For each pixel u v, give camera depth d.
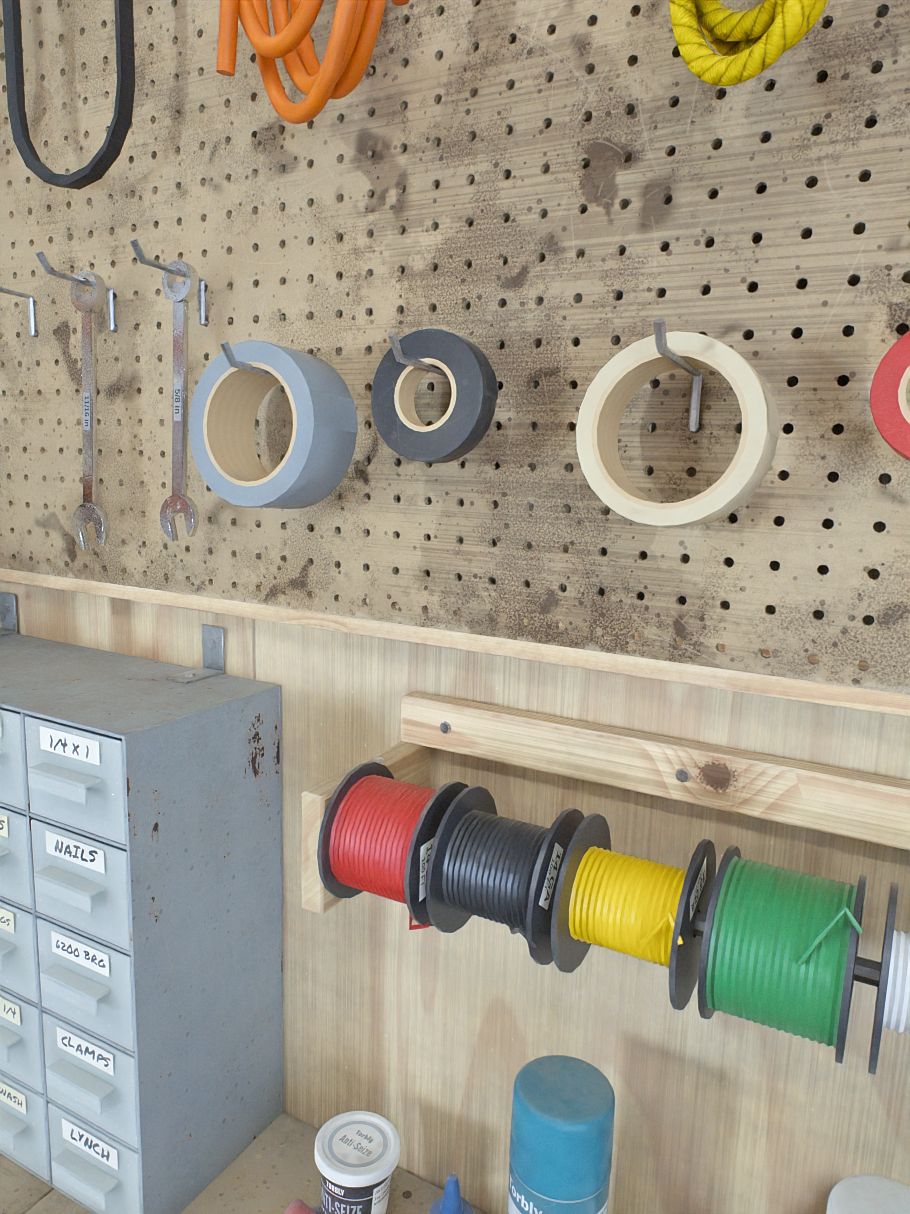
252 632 0.722
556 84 0.509
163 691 0.679
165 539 0.719
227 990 0.691
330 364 0.614
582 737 0.565
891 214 0.436
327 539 0.637
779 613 0.489
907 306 0.438
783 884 0.422
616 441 0.494
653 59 0.480
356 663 0.672
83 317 0.689
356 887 0.534
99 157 0.638
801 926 0.402
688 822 0.559
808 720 0.514
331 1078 0.749
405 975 0.692
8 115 0.739
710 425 0.493
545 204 0.522
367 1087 0.730
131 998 0.655
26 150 0.678
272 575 0.668
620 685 0.569
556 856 0.474
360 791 0.534
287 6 0.548
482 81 0.530
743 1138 0.571
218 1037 0.688
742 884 0.425
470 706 0.610
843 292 0.451
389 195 0.572
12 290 0.735
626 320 0.508
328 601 0.645
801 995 0.395
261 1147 0.738
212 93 0.631
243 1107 0.726
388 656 0.657
